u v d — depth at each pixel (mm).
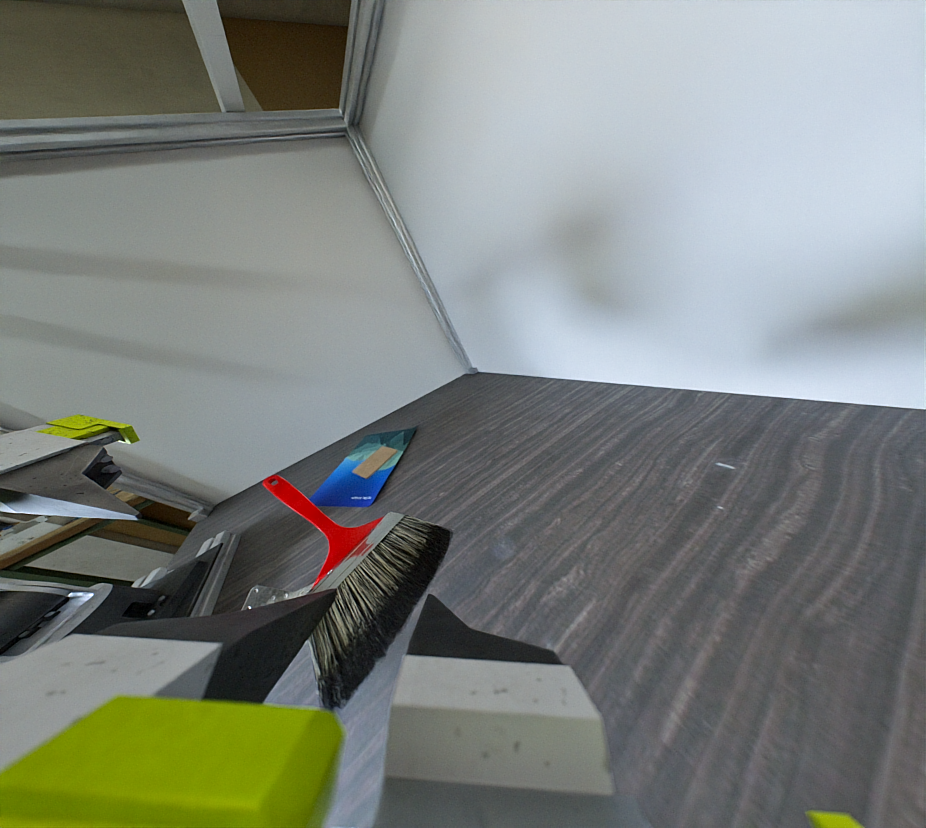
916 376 235
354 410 746
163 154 395
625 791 128
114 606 279
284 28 976
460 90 328
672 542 219
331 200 528
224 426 582
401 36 332
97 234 391
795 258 236
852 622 150
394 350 740
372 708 190
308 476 599
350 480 511
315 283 570
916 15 145
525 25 250
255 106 1013
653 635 173
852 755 117
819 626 153
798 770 118
